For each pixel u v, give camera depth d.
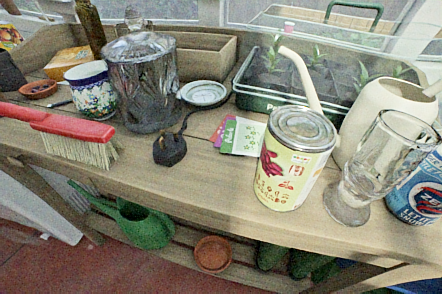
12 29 0.598
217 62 0.435
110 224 0.863
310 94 0.264
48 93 0.450
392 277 0.315
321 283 0.545
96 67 0.361
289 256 0.802
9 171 0.529
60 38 0.614
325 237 0.238
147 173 0.297
